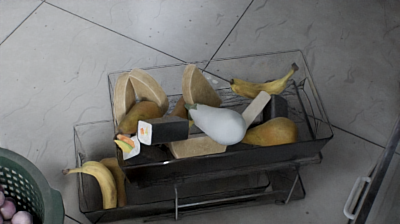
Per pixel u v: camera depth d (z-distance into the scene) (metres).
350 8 1.698
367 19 1.673
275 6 1.701
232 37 1.629
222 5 1.701
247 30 1.644
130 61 1.575
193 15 1.677
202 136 1.131
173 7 1.695
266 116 1.177
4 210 1.186
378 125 1.460
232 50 1.601
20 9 1.685
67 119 1.463
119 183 1.295
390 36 1.636
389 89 1.526
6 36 1.624
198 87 1.168
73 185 1.355
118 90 1.120
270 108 1.174
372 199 0.893
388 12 1.690
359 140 1.433
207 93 1.194
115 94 1.122
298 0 1.716
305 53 1.596
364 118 1.472
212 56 1.589
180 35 1.631
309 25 1.658
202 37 1.628
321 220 1.309
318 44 1.616
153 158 1.096
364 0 1.718
